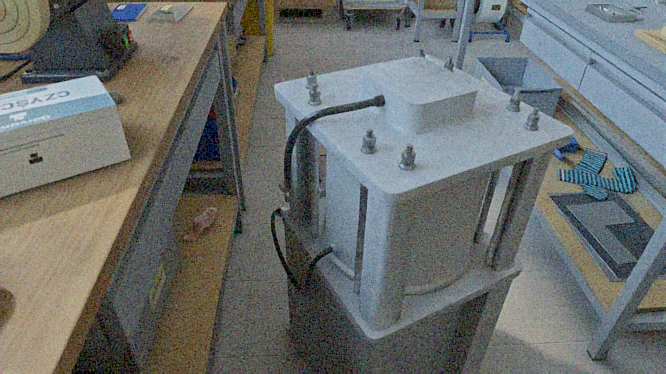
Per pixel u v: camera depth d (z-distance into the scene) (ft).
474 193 2.868
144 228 2.378
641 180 5.933
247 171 7.204
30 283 1.580
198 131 3.632
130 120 2.536
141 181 2.079
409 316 3.053
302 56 11.259
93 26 2.941
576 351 4.697
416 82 2.824
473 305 3.701
